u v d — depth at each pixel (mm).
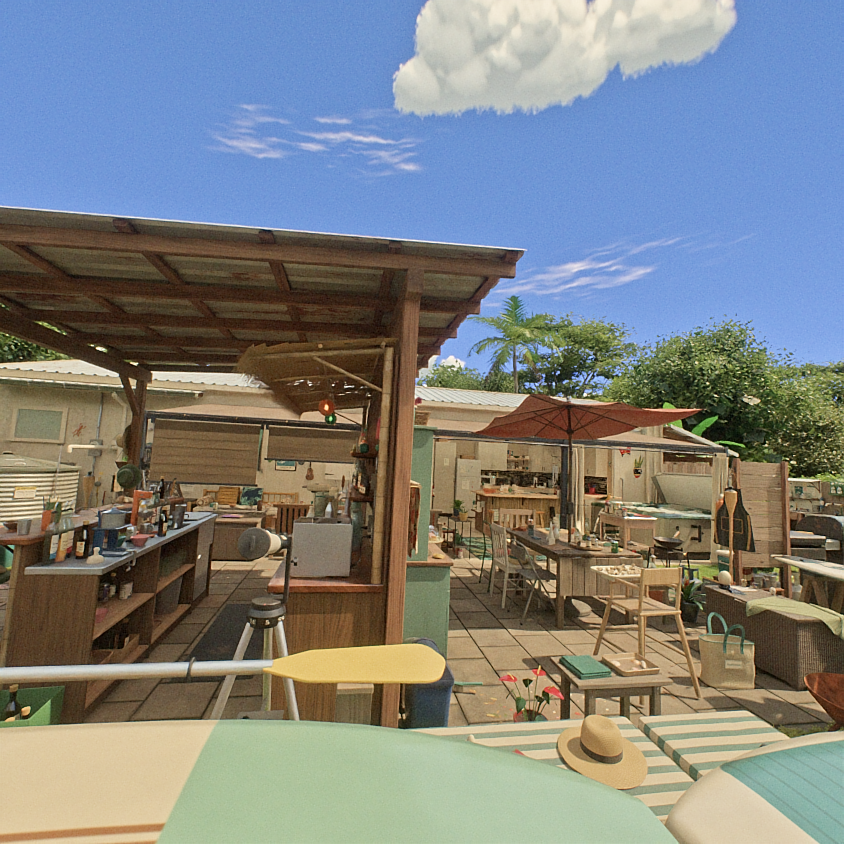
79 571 2353
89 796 601
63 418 8278
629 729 1955
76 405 8377
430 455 3066
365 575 2390
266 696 1675
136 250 2065
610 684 2222
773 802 986
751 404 18412
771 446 21337
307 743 752
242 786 641
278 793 634
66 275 2571
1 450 8086
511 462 12516
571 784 731
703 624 4358
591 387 32138
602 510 8622
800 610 3305
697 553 7552
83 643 2328
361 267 2273
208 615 3934
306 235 2177
